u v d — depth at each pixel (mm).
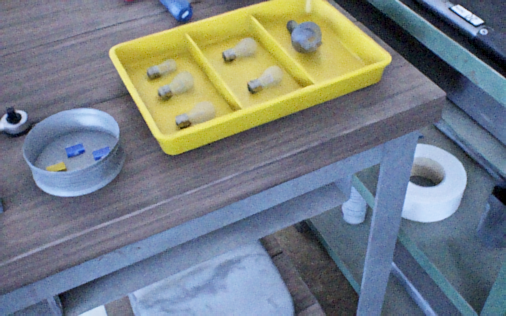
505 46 720
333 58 746
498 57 727
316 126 659
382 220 819
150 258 793
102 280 770
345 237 1430
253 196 659
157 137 606
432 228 1062
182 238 648
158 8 861
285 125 662
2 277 549
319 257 1567
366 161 718
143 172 616
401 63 739
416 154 1125
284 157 628
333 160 672
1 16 861
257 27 770
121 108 695
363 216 1446
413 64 883
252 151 633
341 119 666
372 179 1155
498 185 970
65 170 614
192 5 864
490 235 986
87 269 608
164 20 836
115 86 727
